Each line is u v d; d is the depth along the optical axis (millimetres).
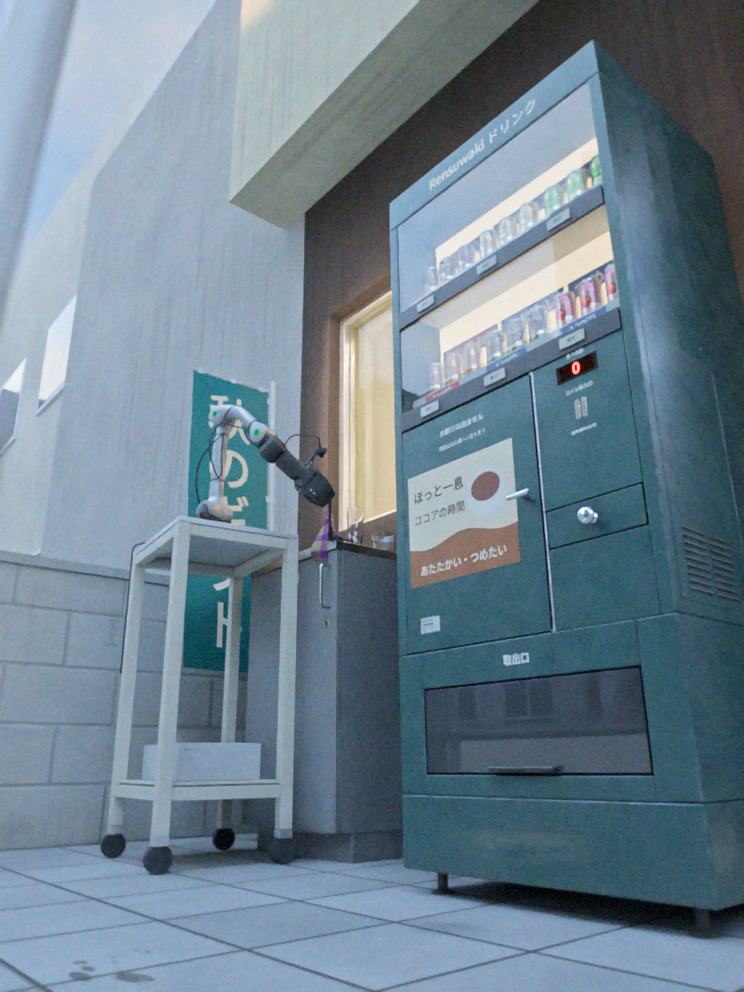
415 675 1716
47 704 2650
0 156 235
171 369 4823
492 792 1484
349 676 2239
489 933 1221
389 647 2369
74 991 928
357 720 2216
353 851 2093
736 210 1992
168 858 1928
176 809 2848
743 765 1282
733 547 1478
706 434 1533
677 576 1302
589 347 1527
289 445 3505
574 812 1338
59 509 6053
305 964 1046
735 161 2024
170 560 2602
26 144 243
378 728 2258
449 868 1527
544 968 1011
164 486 4523
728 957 1049
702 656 1287
